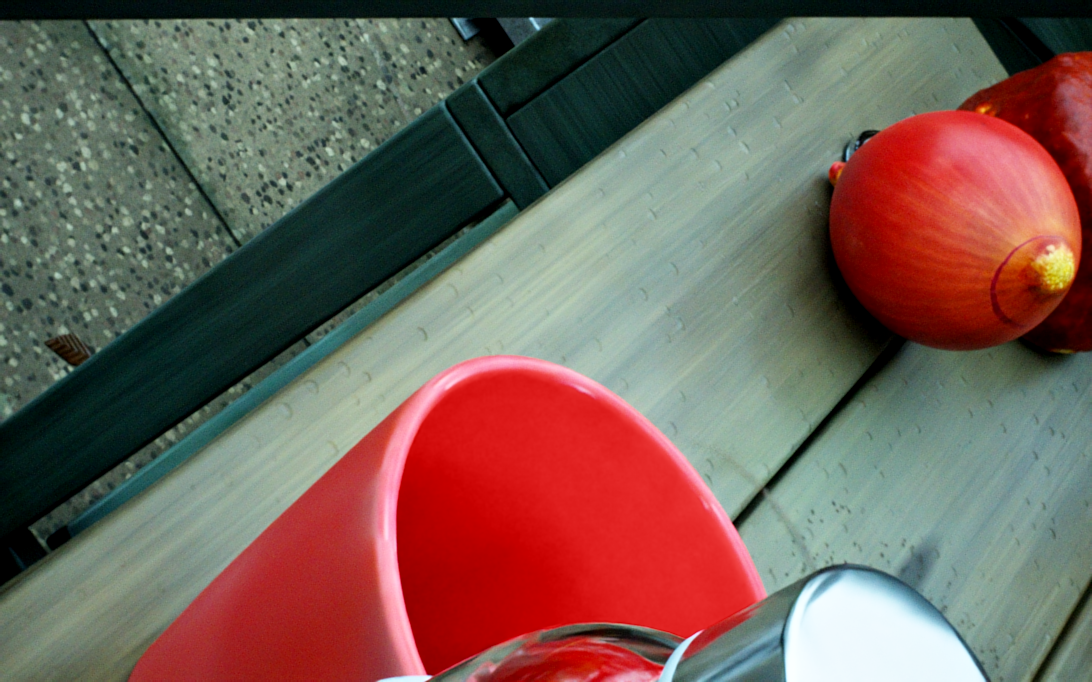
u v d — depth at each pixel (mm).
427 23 2230
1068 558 826
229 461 569
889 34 904
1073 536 835
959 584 770
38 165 1803
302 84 2063
